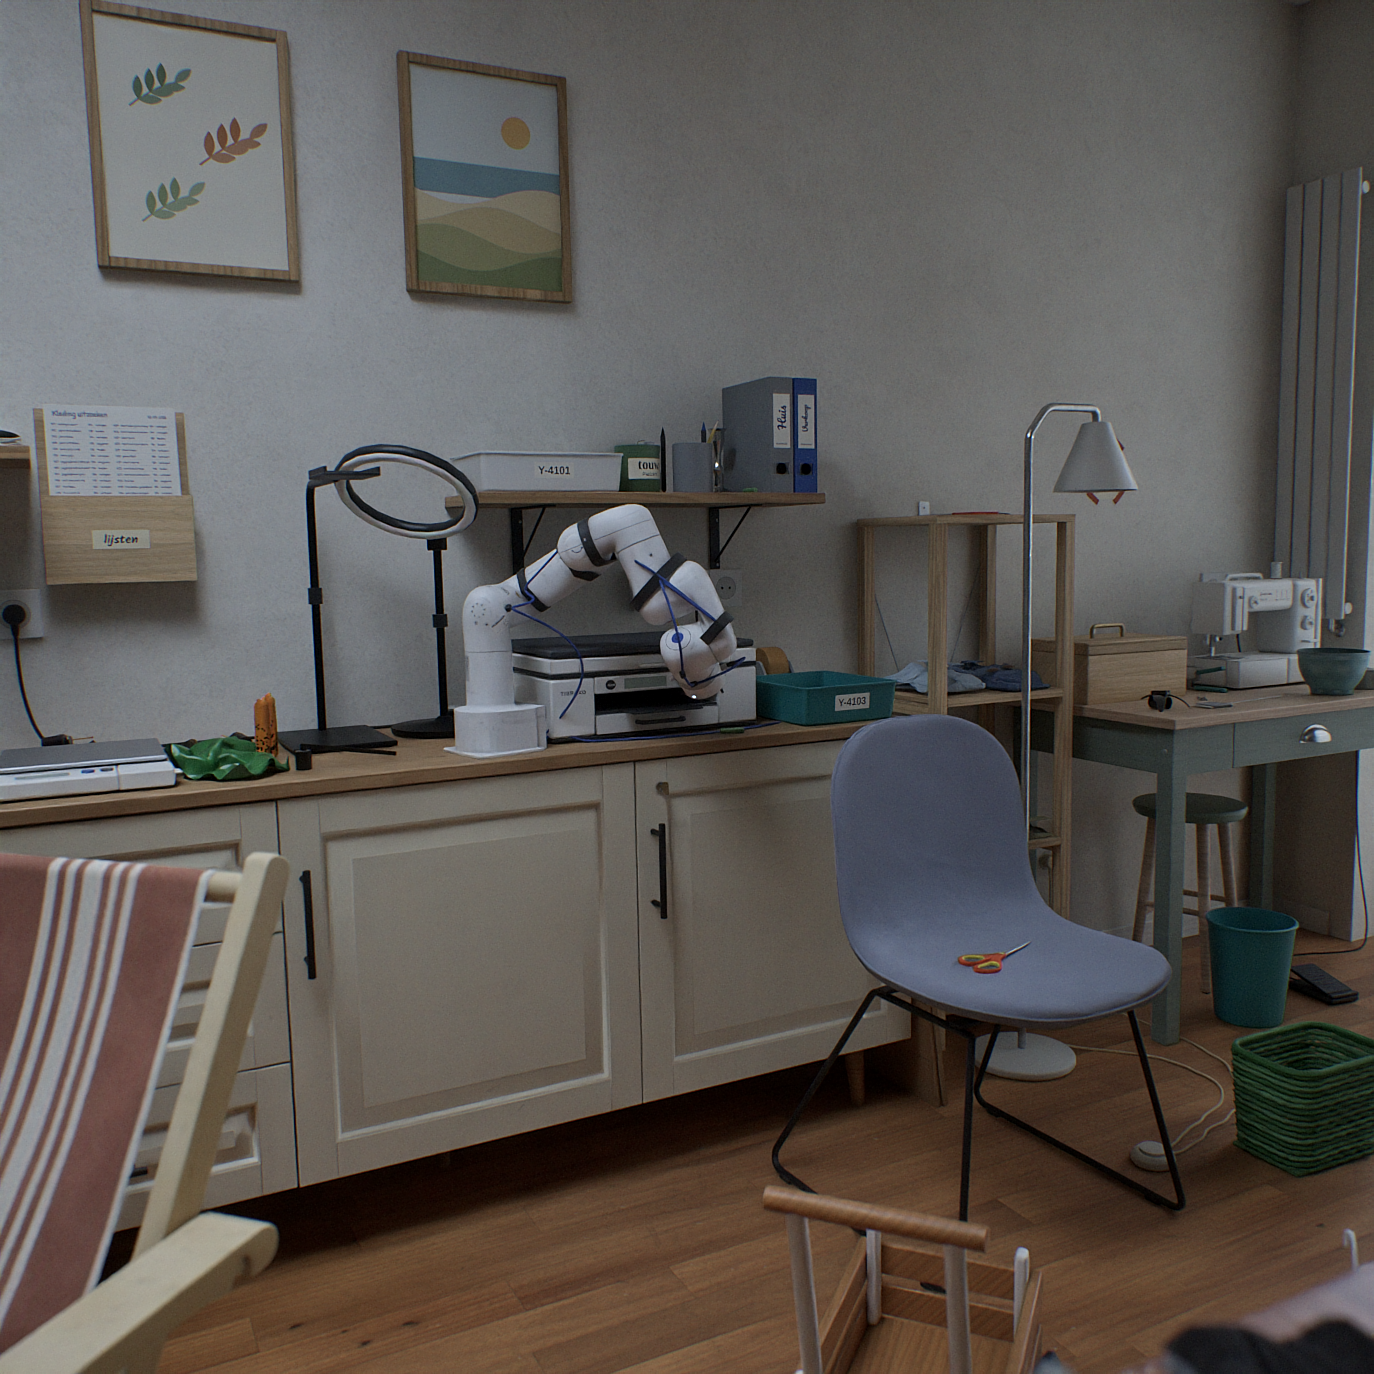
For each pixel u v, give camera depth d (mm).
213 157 2205
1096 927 3416
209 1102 1053
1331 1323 514
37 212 2103
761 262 2748
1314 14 3410
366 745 2180
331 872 1942
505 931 2079
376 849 1967
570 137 2520
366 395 2381
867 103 2835
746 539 2795
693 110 2639
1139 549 3359
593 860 2148
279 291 2292
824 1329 1533
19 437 1938
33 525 2143
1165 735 2747
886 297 2908
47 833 1746
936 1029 2498
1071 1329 1808
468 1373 1738
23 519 2135
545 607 2194
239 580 2306
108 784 1813
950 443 3033
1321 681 3032
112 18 2112
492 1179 2274
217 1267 966
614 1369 1740
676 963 2244
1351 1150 2269
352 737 2248
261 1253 1016
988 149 3004
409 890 1996
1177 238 3317
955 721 2276
